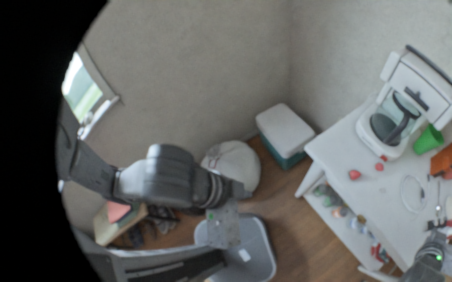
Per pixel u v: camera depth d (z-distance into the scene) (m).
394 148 0.302
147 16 0.203
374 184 0.293
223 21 0.436
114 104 0.317
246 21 0.496
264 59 0.747
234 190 0.212
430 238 0.125
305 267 0.730
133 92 0.378
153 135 0.604
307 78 0.843
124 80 0.308
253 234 0.654
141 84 0.388
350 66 0.539
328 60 0.621
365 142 0.341
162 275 0.180
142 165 0.136
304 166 1.125
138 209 0.483
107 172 0.137
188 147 0.865
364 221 0.298
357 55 0.471
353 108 0.674
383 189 0.284
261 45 0.658
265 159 1.161
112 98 0.294
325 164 0.325
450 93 0.122
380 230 0.235
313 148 0.347
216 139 1.005
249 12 0.462
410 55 0.175
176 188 0.120
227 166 0.753
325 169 0.329
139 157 0.602
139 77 0.360
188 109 0.674
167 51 0.382
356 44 0.438
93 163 0.092
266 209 0.959
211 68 0.594
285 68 0.901
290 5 0.519
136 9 0.143
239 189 0.227
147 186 0.102
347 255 0.750
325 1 0.382
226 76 0.687
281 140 0.853
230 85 0.749
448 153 0.222
